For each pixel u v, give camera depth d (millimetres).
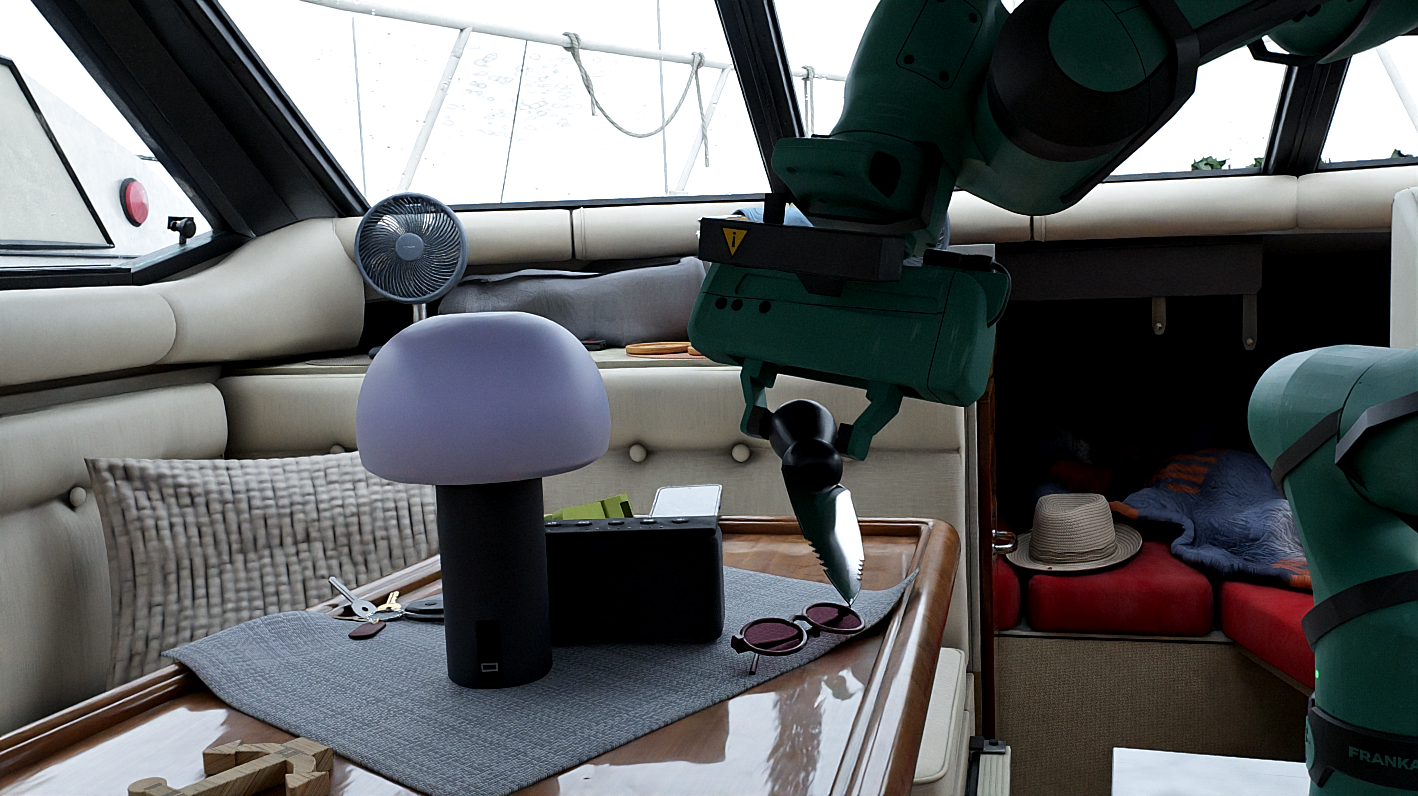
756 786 719
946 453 1782
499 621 892
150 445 1826
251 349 2056
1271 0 709
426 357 839
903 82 769
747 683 886
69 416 1689
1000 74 704
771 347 780
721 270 814
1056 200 795
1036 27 689
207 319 1925
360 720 846
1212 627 2309
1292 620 2049
